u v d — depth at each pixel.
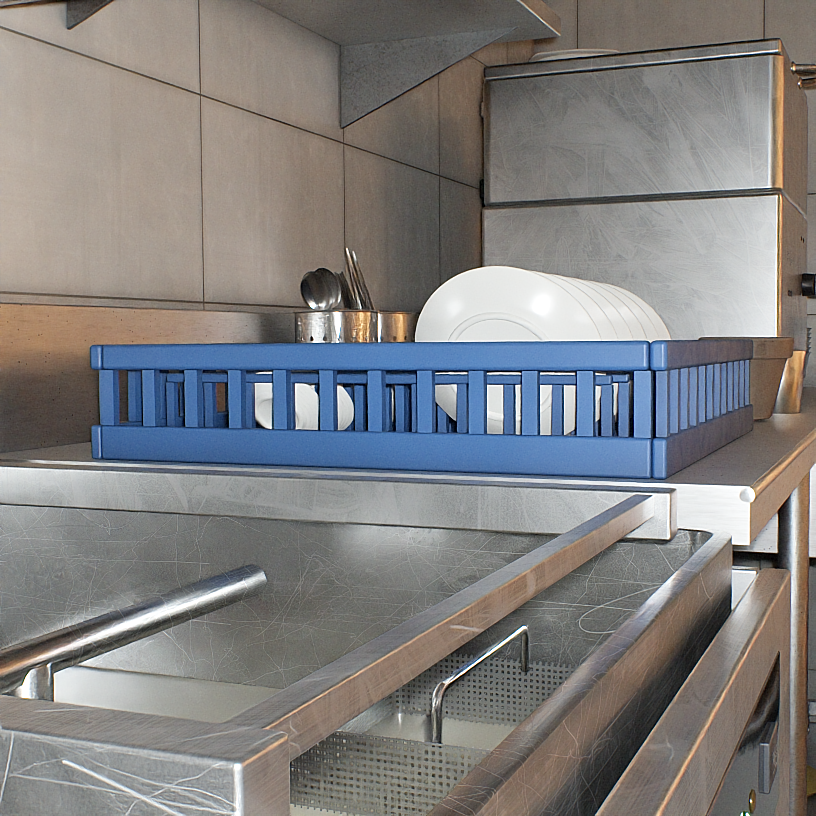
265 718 0.301
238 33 1.554
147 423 1.041
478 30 1.738
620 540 0.799
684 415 0.960
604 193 1.820
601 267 1.828
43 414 1.181
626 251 1.812
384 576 0.865
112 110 1.314
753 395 1.462
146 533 0.941
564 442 0.899
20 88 1.179
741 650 0.591
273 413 0.994
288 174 1.682
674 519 0.737
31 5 1.192
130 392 1.109
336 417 0.978
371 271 1.942
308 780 0.671
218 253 1.516
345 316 1.549
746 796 0.586
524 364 0.908
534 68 1.854
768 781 0.655
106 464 1.033
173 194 1.423
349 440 0.967
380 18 1.669
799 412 1.650
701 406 1.038
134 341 1.317
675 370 0.919
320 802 0.669
